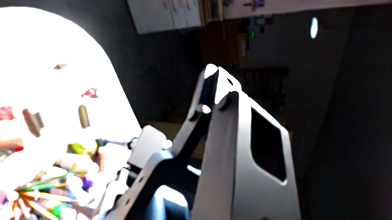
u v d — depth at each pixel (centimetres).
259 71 562.5
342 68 477.8
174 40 299.0
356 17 402.7
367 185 334.5
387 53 294.7
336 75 509.8
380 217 288.1
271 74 573.8
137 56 213.3
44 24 54.6
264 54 543.9
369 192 326.0
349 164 413.3
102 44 164.8
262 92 614.5
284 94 579.0
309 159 737.8
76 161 56.9
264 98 613.0
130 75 203.8
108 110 82.0
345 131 445.8
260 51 542.4
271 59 546.0
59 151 61.4
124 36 191.0
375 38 329.6
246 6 187.4
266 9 183.0
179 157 6.3
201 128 6.6
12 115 41.8
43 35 54.6
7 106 41.1
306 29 466.6
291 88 580.4
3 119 44.9
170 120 276.3
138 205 5.8
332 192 497.9
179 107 315.6
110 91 82.6
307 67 524.5
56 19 57.9
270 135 5.5
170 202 6.9
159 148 15.4
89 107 68.0
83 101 69.7
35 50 52.8
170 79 293.0
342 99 472.4
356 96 398.5
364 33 368.8
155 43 247.3
